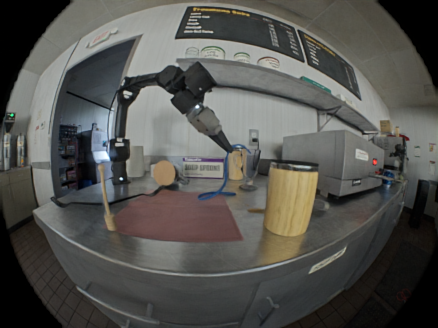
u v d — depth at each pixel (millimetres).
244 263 134
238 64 514
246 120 856
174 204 303
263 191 454
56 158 656
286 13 643
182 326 150
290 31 758
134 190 372
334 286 333
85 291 68
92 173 2332
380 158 363
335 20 401
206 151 845
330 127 977
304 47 805
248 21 697
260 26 720
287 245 162
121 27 514
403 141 534
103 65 1237
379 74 703
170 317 139
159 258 127
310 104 885
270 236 191
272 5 577
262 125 876
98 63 1107
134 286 117
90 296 66
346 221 195
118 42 562
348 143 293
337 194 319
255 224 232
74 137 1639
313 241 160
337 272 250
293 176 176
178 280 111
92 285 104
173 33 662
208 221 238
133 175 564
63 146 1332
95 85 1746
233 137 858
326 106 827
